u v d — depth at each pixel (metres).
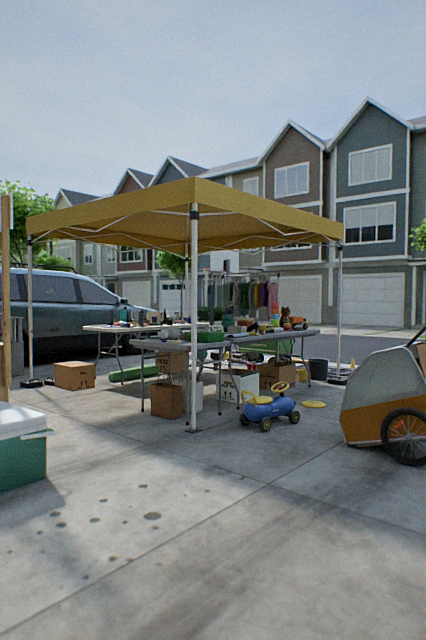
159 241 7.166
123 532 2.080
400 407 3.047
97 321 7.945
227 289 6.927
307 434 3.630
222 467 2.906
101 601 1.595
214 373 6.603
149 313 6.655
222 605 1.581
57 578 1.725
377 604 1.585
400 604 1.583
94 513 2.262
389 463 2.983
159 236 7.119
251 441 3.445
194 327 3.649
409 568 1.801
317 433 3.658
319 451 3.221
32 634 1.427
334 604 1.586
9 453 2.506
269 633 1.445
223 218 6.242
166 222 6.508
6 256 3.125
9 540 1.993
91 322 7.848
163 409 4.097
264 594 1.642
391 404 3.087
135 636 1.427
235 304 6.704
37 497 2.436
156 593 1.644
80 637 1.419
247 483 2.653
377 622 1.493
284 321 5.339
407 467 2.910
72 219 4.754
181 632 1.447
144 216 6.078
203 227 6.810
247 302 6.607
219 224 6.508
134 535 2.054
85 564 1.821
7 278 3.137
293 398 4.958
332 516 2.247
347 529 2.117
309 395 5.117
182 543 1.990
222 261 8.045
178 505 2.362
